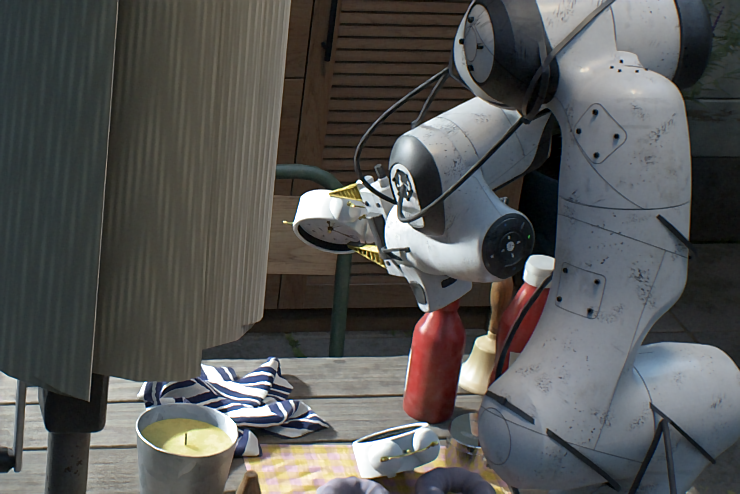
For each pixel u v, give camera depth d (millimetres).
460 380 2389
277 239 2774
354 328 4095
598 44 1623
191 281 1674
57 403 1828
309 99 3823
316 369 2399
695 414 1633
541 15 1624
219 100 1640
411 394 2295
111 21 1540
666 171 1573
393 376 2398
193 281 1676
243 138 1683
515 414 1595
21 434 1864
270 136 1725
